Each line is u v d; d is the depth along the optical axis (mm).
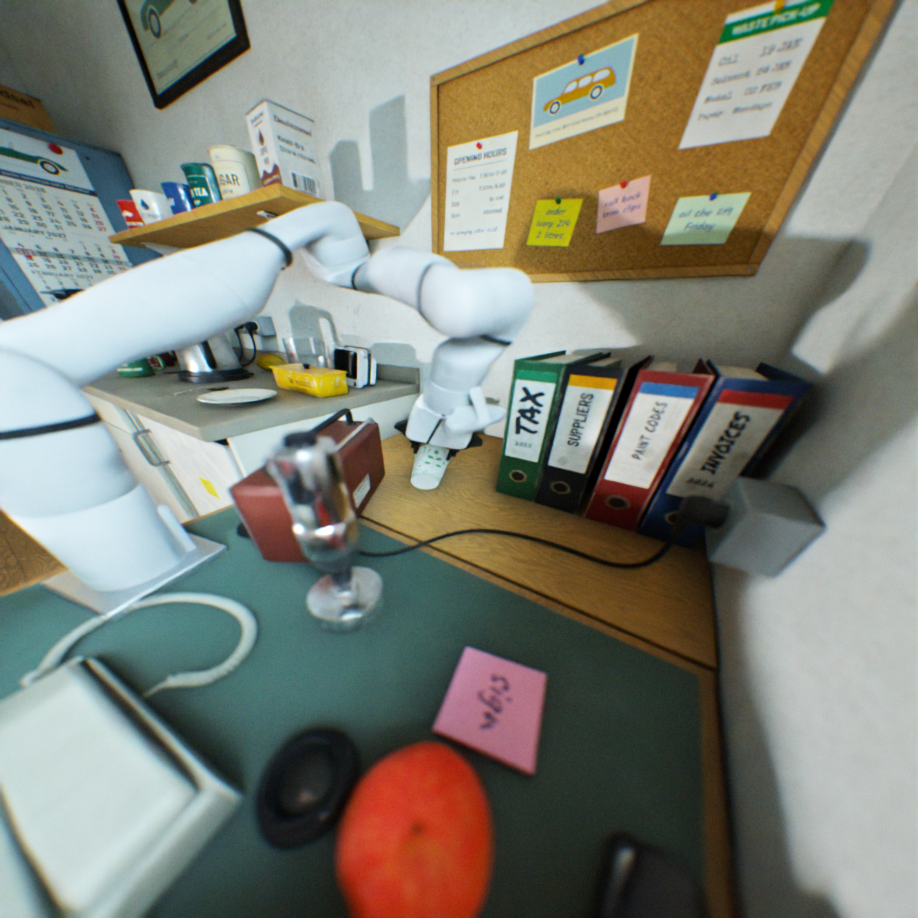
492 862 188
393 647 311
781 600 260
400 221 744
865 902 129
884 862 129
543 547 457
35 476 268
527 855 191
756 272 484
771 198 444
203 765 195
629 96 465
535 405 475
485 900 176
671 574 413
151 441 923
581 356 641
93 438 290
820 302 455
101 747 186
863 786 147
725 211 470
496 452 791
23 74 1229
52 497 281
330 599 324
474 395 381
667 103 451
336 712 258
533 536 480
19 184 1011
